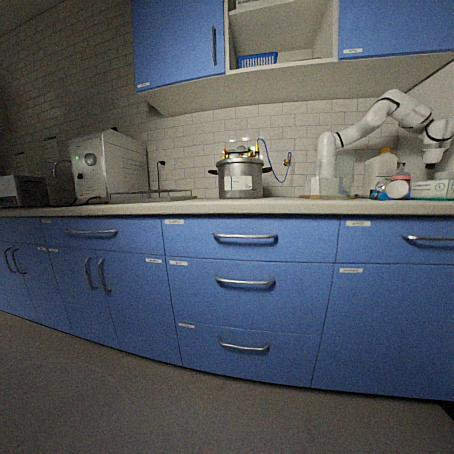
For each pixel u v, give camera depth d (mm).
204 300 599
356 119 850
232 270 550
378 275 457
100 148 754
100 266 679
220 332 617
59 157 1330
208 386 716
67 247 706
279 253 507
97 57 1073
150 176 1181
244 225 512
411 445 462
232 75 686
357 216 439
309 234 477
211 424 570
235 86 767
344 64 598
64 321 847
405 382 508
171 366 816
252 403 640
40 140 1341
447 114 572
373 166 756
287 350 576
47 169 1390
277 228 493
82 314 789
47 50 1143
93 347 906
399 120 547
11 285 908
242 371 642
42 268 787
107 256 657
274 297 541
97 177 792
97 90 1127
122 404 629
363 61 575
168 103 895
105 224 624
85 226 651
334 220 454
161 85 733
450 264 407
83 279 725
